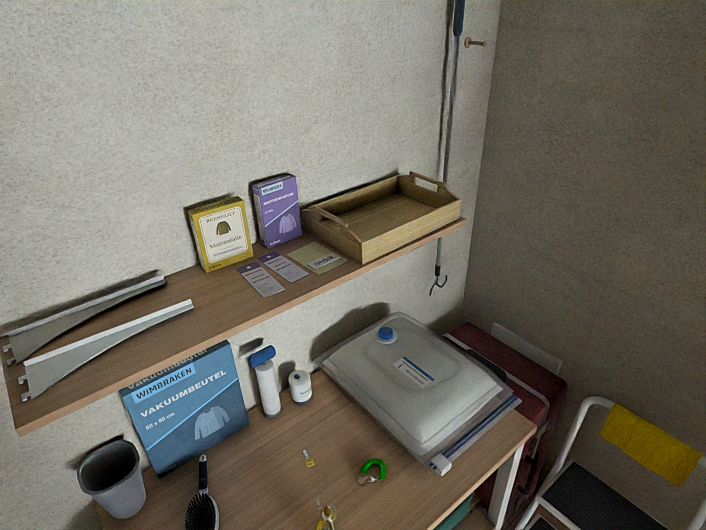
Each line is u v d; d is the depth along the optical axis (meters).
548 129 1.315
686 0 0.971
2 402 0.880
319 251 1.046
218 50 0.865
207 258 0.974
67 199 0.808
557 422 1.700
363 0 1.014
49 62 0.714
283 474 1.138
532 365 1.537
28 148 0.742
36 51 0.698
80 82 0.749
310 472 1.140
